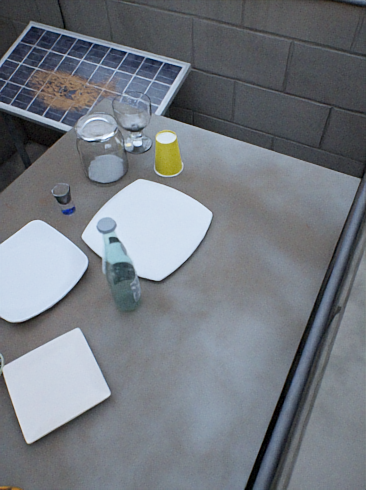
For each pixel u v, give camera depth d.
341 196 0.979
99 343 0.762
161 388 0.711
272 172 1.031
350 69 1.592
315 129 1.860
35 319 0.793
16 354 0.751
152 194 0.965
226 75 1.873
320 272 0.851
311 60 1.638
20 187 1.009
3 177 2.852
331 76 1.648
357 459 0.479
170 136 0.981
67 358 0.734
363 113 1.704
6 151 2.930
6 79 1.968
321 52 1.597
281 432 0.572
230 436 0.664
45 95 1.891
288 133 1.945
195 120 2.162
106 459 0.645
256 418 0.680
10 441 0.663
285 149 2.025
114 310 0.803
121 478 0.629
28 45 2.037
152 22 1.852
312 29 1.551
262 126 1.986
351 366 0.546
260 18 1.613
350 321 0.585
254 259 0.872
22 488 0.623
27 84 1.935
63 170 1.044
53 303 0.795
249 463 0.640
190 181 1.015
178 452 0.650
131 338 0.767
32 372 0.719
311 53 1.618
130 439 0.662
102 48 1.956
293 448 0.529
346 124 1.771
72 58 1.959
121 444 0.658
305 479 0.467
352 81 1.623
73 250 0.874
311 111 1.803
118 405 0.695
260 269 0.857
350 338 0.569
